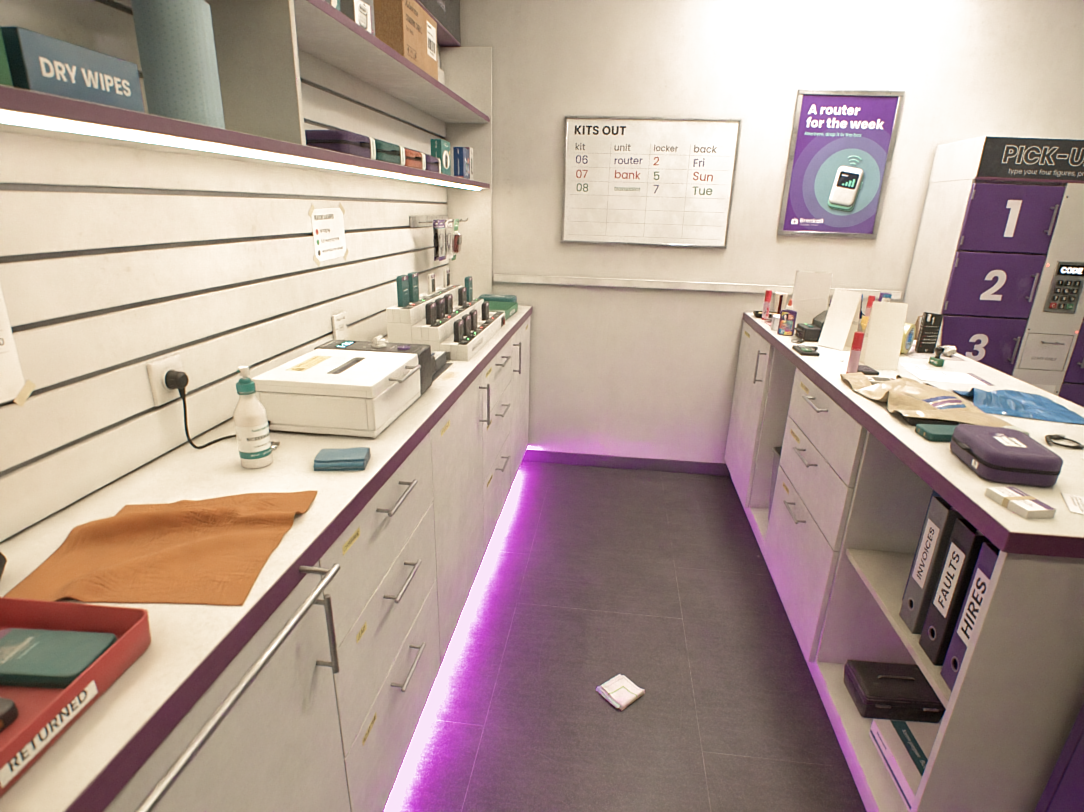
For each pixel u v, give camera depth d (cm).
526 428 332.2
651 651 200.1
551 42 274.9
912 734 148.6
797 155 277.4
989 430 123.3
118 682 63.0
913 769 139.0
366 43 150.2
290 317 162.6
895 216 281.9
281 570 83.5
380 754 129.0
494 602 222.9
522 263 310.6
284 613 85.2
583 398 331.3
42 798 50.2
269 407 130.8
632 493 312.3
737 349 312.1
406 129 239.0
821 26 260.0
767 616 219.0
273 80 118.2
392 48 179.9
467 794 149.0
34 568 81.9
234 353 139.3
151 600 76.0
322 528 94.6
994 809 116.9
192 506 99.9
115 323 104.7
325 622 98.5
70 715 56.6
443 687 182.5
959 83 260.7
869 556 162.5
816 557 181.3
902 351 218.6
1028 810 116.1
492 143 292.7
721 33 265.5
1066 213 238.0
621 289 308.9
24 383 88.6
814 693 183.7
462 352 198.9
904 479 157.8
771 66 267.5
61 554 85.0
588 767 157.3
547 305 316.3
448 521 174.8
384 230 224.1
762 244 293.4
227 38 116.6
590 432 337.5
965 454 120.8
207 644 69.0
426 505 151.7
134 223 107.3
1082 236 240.0
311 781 96.8
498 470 252.5
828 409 179.7
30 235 87.9
